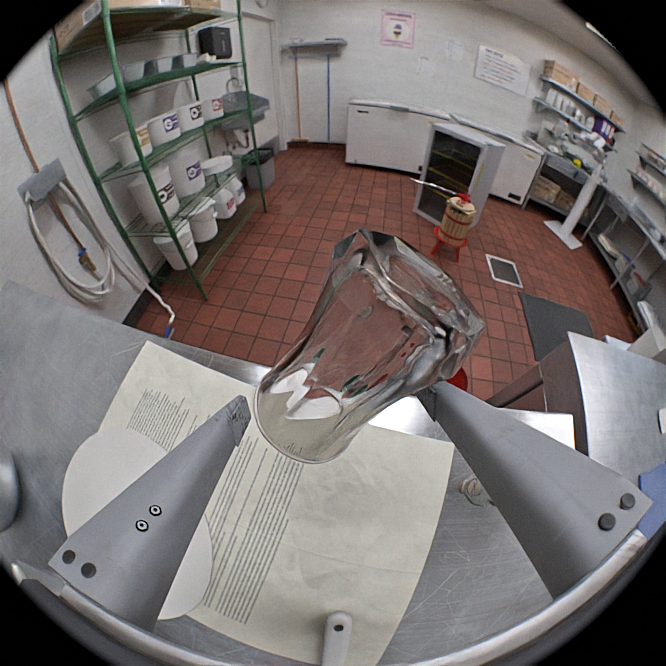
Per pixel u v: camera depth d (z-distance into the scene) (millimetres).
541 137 1784
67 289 852
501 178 2159
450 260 1721
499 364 1238
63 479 179
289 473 224
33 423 213
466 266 1690
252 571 161
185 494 56
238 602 137
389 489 212
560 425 225
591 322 1390
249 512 199
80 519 152
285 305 1486
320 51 1901
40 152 437
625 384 236
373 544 180
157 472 59
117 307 1243
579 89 934
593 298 1552
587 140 1173
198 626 108
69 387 260
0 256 416
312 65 2088
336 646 95
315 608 138
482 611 109
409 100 2255
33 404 232
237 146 1974
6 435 182
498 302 1497
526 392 424
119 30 308
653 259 1121
